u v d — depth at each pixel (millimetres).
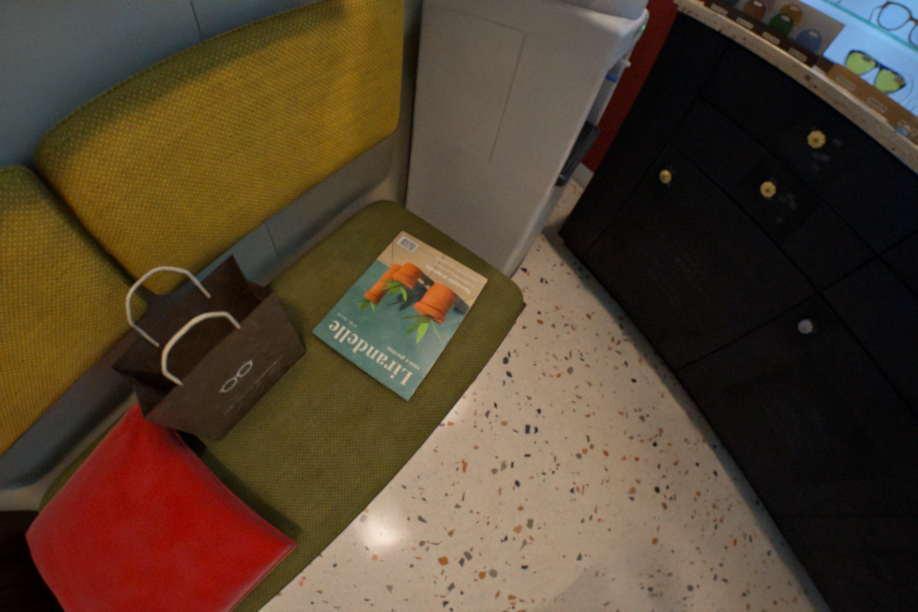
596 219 964
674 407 865
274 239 604
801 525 474
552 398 914
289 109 357
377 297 585
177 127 266
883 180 254
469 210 698
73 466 410
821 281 401
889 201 253
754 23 361
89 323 295
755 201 497
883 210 265
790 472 511
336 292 599
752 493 666
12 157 207
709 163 568
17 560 300
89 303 285
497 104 487
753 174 481
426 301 581
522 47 393
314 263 631
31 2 151
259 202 409
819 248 391
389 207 715
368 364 521
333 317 563
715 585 541
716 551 596
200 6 265
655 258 812
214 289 403
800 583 468
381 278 605
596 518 714
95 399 443
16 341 229
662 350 884
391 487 796
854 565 329
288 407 490
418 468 822
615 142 784
